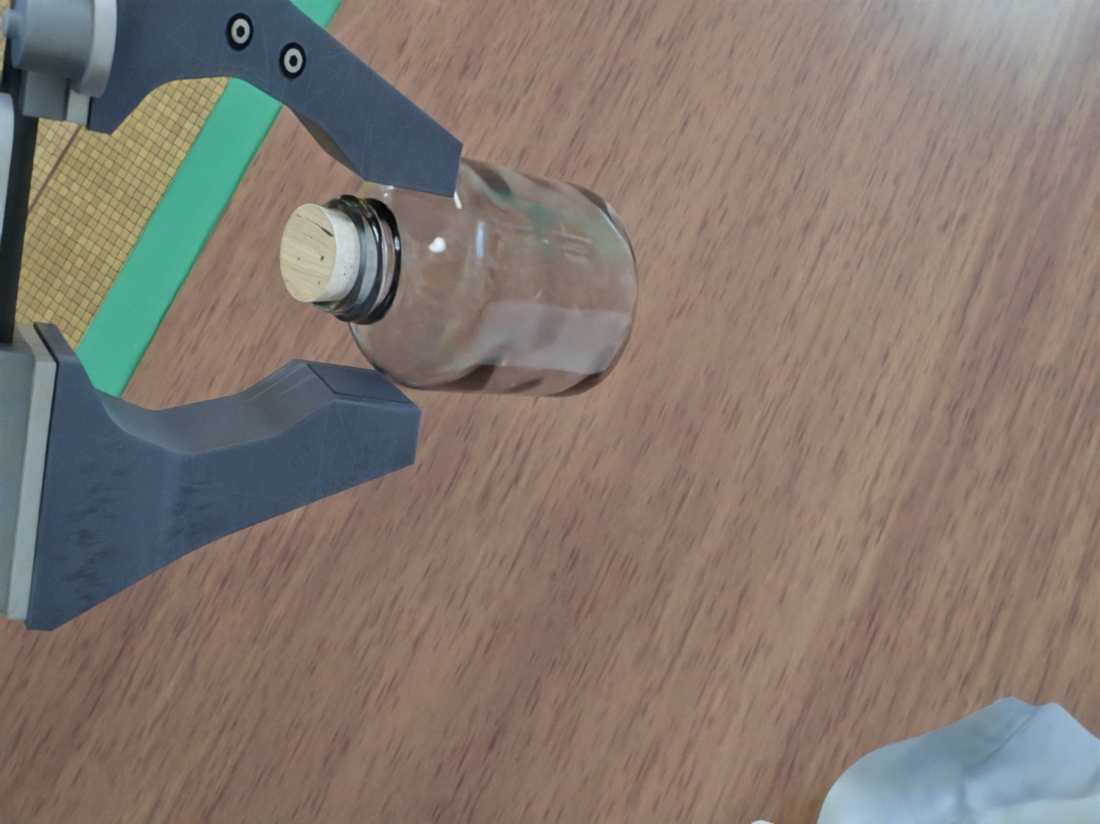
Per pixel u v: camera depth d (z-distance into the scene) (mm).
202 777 610
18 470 396
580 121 690
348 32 702
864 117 690
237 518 415
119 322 665
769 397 654
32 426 393
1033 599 630
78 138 1556
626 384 656
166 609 629
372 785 610
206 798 608
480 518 640
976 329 662
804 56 699
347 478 423
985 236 674
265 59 397
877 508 641
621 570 634
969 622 627
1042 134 688
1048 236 674
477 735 615
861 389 655
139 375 657
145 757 613
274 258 672
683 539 637
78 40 370
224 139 689
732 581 632
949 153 685
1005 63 698
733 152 685
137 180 1542
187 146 1553
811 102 692
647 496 642
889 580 632
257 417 424
